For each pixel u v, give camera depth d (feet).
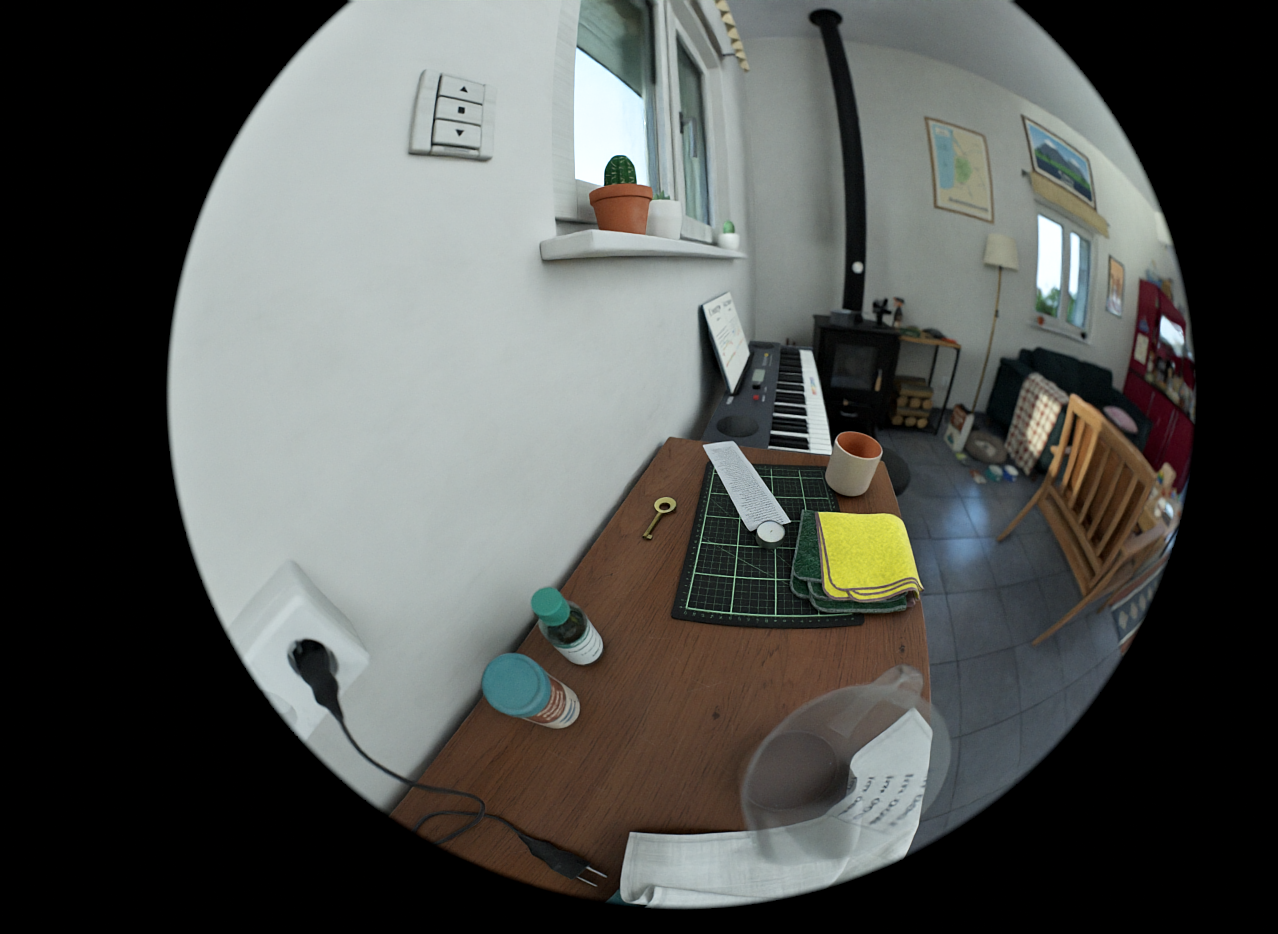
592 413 1.311
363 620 0.313
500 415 0.827
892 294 6.394
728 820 0.219
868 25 2.539
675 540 1.262
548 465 1.053
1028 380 4.141
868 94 4.231
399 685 0.317
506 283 0.785
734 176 3.969
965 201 4.498
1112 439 0.891
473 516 0.723
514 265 0.800
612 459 1.509
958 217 4.806
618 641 0.823
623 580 1.070
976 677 1.298
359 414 0.409
